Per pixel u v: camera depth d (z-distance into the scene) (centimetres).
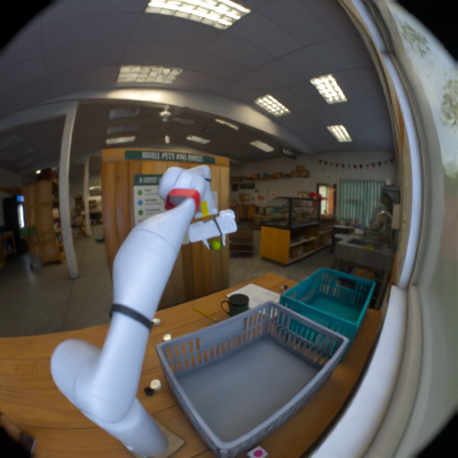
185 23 113.4
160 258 25.0
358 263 147.3
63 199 231.0
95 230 793.6
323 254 419.6
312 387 25.7
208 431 17.1
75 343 14.8
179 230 30.7
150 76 234.5
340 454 7.1
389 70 28.1
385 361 21.2
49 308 159.8
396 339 25.5
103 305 198.3
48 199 282.4
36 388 18.8
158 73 233.9
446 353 47.6
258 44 171.2
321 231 454.5
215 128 624.4
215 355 49.2
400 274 50.4
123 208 162.8
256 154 884.4
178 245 30.2
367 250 138.7
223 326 48.5
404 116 33.4
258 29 133.1
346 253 157.6
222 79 289.9
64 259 353.1
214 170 219.2
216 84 310.2
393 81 29.7
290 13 87.7
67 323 145.3
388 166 454.5
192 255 221.7
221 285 258.0
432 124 23.6
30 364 25.8
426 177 31.5
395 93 36.3
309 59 193.9
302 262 369.9
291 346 51.8
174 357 40.9
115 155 146.7
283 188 884.6
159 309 204.4
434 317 107.2
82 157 550.7
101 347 49.1
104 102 240.5
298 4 65.8
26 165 356.0
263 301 87.4
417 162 35.4
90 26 56.5
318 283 85.7
